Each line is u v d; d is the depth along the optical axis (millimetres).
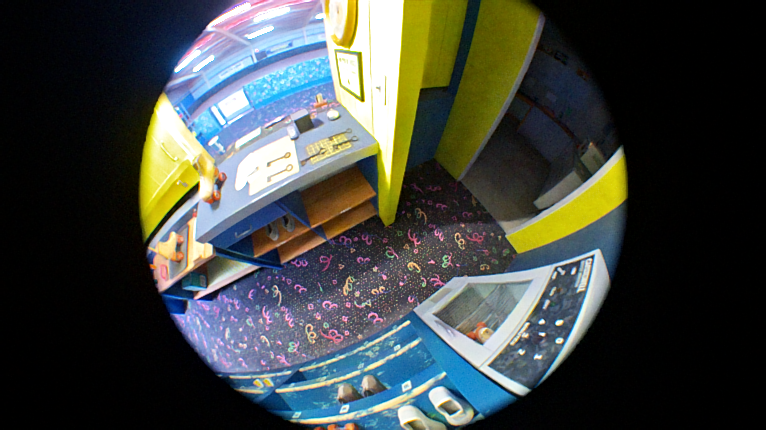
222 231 513
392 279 1288
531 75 1952
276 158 667
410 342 616
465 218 1618
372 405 216
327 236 1377
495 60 739
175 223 492
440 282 1263
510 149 2381
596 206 441
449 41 838
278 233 986
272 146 722
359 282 1268
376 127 669
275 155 680
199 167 419
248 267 994
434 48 864
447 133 1666
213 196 492
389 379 477
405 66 349
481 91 1023
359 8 281
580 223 602
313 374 648
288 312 1058
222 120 2870
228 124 3098
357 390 425
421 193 1791
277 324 972
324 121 838
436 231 1540
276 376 552
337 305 1145
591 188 468
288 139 748
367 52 410
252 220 615
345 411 191
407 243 1473
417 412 170
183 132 378
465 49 878
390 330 932
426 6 200
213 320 770
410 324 939
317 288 1215
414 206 1697
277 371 616
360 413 179
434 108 1295
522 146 2495
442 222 1594
